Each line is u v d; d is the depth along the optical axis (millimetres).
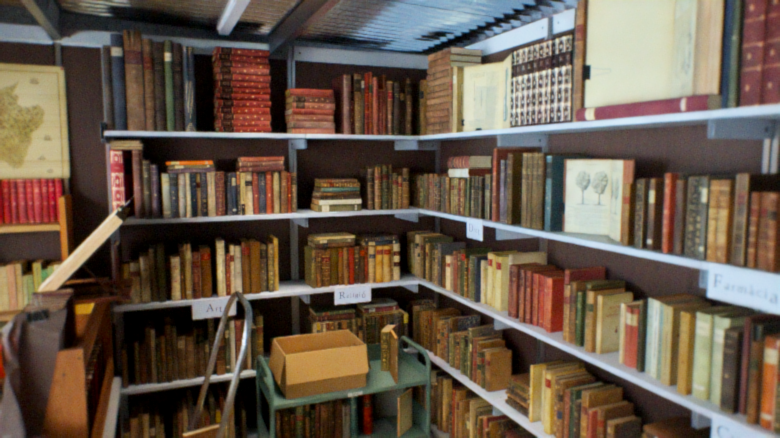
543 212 2178
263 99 2760
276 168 2798
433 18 2536
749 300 1395
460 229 3227
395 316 3145
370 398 2778
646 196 1725
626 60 1855
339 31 2840
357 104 2950
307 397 2556
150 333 2679
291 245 3140
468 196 2701
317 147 3158
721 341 1529
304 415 2666
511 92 2317
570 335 2061
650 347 1762
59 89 2650
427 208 3096
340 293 2970
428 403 2770
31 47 2597
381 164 3137
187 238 2938
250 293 2830
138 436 2680
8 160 2581
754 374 1418
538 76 2162
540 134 2459
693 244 1602
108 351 2598
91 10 2605
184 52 2588
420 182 3150
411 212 3089
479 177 2586
